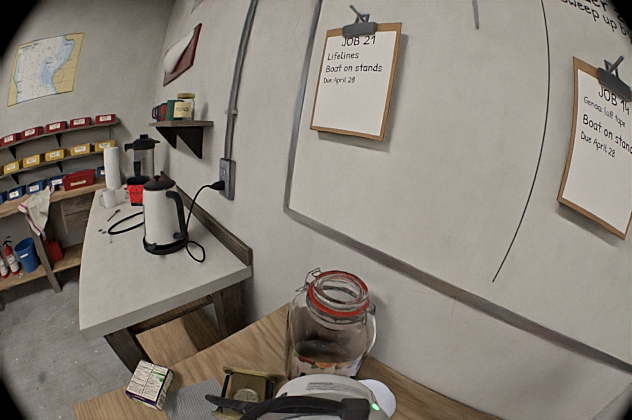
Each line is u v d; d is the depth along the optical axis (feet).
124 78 3.768
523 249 0.672
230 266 2.028
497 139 0.669
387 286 1.221
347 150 1.140
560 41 0.301
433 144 0.856
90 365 1.910
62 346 1.728
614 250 0.327
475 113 0.700
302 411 0.213
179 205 1.796
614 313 0.288
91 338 0.842
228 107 1.778
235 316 2.299
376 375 1.236
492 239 0.764
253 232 1.995
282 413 0.234
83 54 2.192
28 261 1.901
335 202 1.262
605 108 0.241
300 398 0.198
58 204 3.193
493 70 0.585
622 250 0.288
